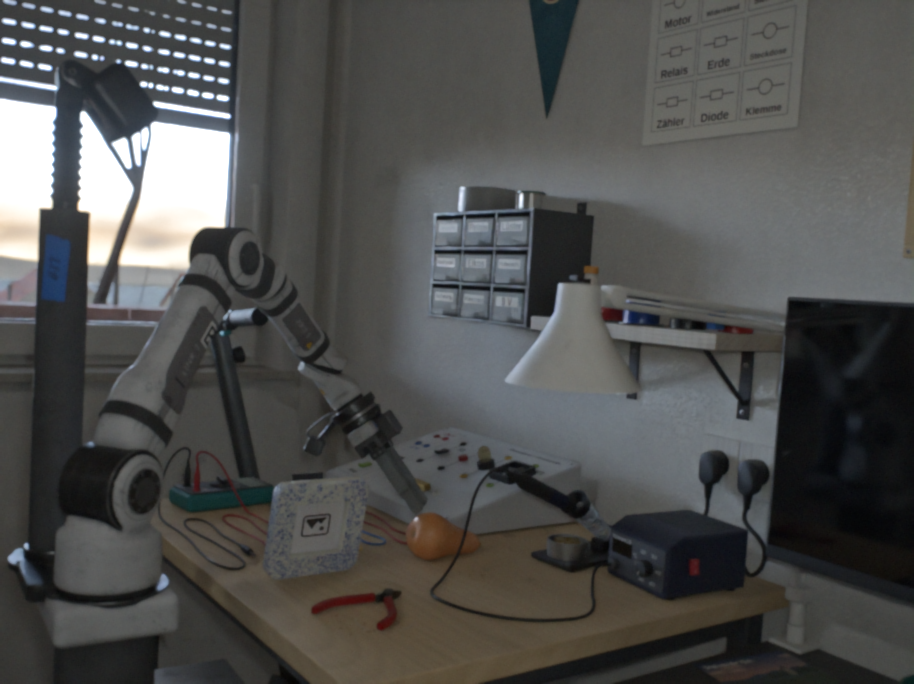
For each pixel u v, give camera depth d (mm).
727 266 1404
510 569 1300
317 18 2341
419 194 2114
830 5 1268
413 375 2124
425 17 2104
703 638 1234
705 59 1438
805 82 1298
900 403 1001
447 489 1549
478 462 1618
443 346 2025
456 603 1147
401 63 2187
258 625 1067
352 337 2363
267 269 1144
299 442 2414
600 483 1620
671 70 1494
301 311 1227
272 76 2421
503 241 1658
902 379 1000
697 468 1445
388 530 1464
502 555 1366
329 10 2330
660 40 1515
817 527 1081
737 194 1390
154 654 970
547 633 1066
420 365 2100
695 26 1455
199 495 1500
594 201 1643
